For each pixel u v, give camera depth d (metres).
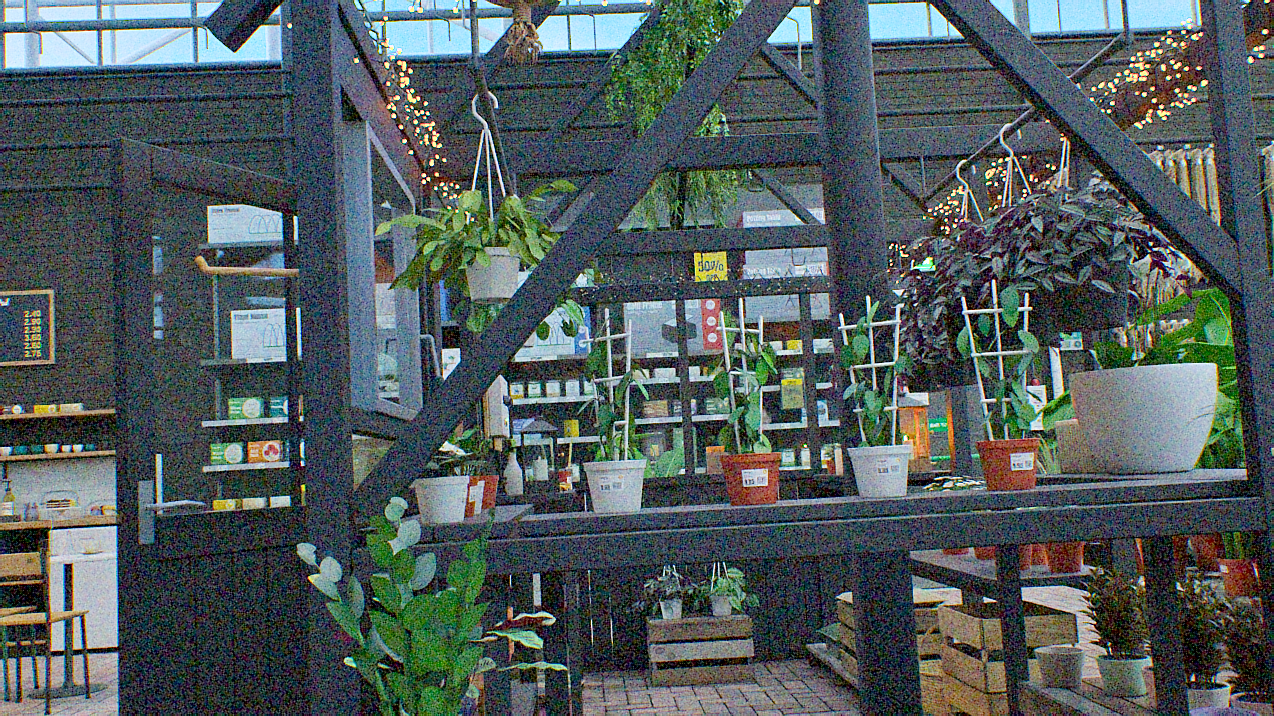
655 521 2.107
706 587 5.888
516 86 9.177
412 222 2.261
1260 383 2.127
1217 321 6.787
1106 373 2.843
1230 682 2.541
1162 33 9.712
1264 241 2.153
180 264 9.043
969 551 4.559
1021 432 2.284
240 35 2.123
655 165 2.115
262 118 9.282
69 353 8.940
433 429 2.051
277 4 2.156
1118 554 3.465
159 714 2.644
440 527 2.100
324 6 2.101
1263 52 9.499
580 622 5.858
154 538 2.674
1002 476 2.248
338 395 2.037
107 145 8.984
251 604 2.925
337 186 2.079
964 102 9.570
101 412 8.692
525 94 9.402
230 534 2.870
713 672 5.696
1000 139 2.837
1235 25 2.190
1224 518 2.104
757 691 5.455
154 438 2.698
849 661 5.189
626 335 2.231
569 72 9.436
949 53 9.603
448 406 2.056
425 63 9.387
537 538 2.052
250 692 2.897
